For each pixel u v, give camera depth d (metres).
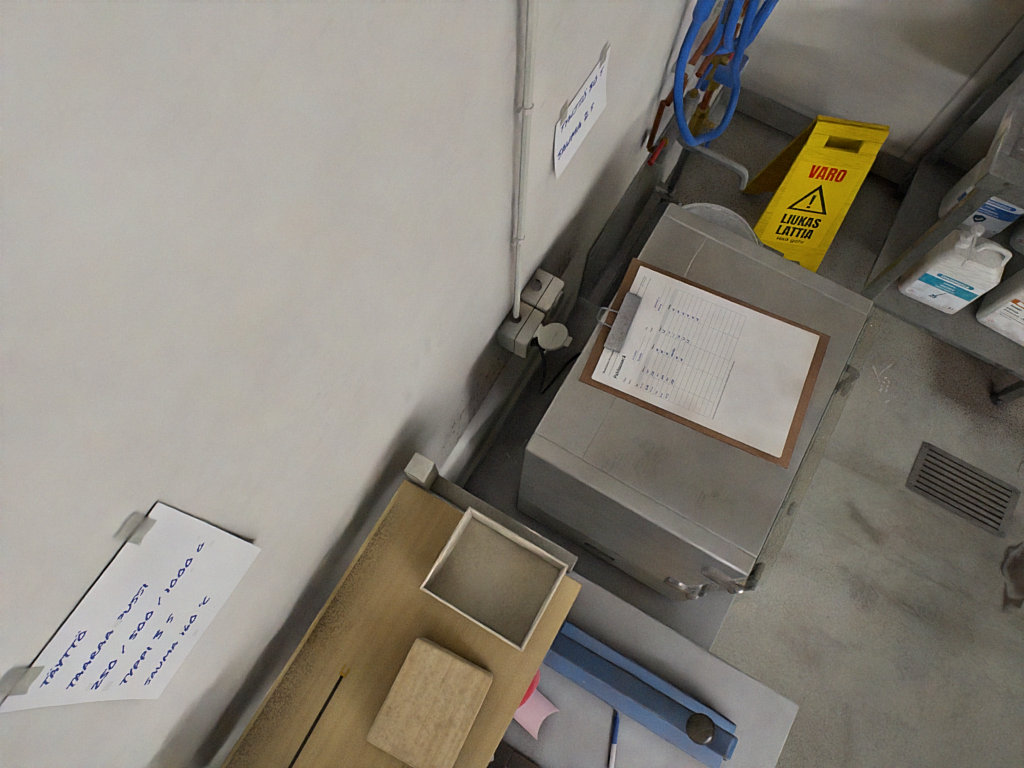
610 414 1.066
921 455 2.302
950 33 2.090
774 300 1.130
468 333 1.036
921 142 2.447
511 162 0.814
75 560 0.433
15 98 0.256
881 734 2.038
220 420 0.507
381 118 0.498
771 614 2.141
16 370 0.319
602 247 1.836
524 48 0.675
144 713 0.653
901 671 2.093
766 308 1.125
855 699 2.067
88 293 0.334
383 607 0.901
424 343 0.863
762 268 1.148
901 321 2.460
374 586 0.910
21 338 0.312
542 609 0.837
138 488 0.456
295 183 0.443
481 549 0.922
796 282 1.141
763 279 1.142
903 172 2.583
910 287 2.200
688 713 1.049
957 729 2.044
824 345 1.103
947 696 2.072
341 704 0.864
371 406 0.800
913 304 2.244
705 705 1.222
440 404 1.102
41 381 0.336
